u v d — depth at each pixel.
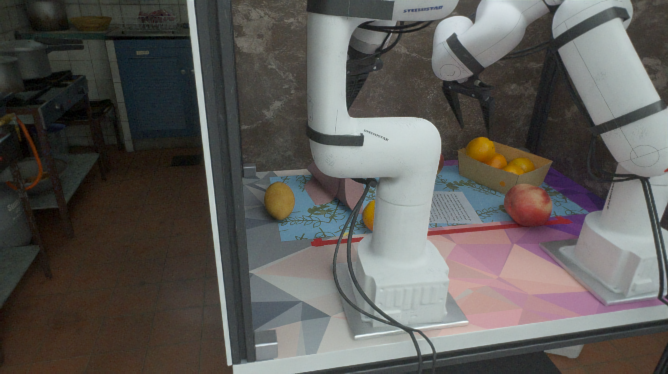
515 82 1.161
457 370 0.992
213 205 0.468
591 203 1.007
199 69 0.406
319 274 0.749
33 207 2.246
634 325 0.738
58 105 2.223
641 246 0.694
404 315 0.625
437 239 0.856
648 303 0.699
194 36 0.393
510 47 0.735
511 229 0.896
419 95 1.123
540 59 1.147
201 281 2.054
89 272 2.097
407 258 0.628
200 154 3.471
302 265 0.771
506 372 0.990
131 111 3.359
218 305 1.909
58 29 3.261
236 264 0.514
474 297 0.704
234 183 0.462
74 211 2.618
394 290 0.602
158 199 2.777
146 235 2.398
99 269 2.119
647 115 0.564
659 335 1.802
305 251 0.810
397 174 0.577
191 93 3.394
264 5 0.960
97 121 2.964
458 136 1.198
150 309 1.877
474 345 0.650
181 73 3.315
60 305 1.888
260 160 1.114
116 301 1.918
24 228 2.091
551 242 0.838
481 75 1.133
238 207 0.475
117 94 3.284
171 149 3.553
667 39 0.848
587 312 0.677
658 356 1.701
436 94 1.131
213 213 0.472
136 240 2.352
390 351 0.620
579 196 1.038
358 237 0.856
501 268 0.775
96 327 1.777
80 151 3.474
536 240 0.860
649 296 0.702
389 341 0.615
